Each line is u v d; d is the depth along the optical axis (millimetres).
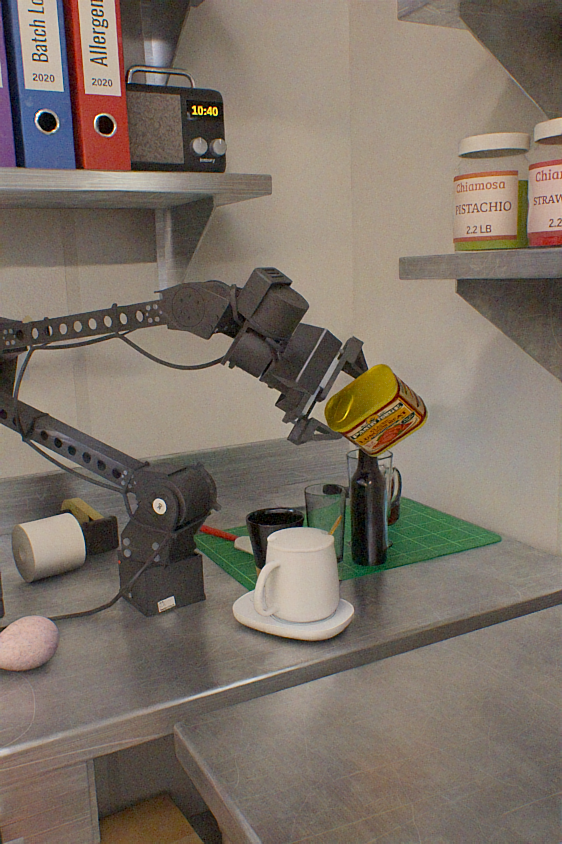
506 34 1004
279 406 959
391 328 1561
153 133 1260
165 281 1472
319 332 815
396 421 943
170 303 951
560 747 721
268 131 1526
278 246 1573
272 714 791
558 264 835
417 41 1389
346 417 941
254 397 1600
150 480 1037
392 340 1563
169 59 1330
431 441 1488
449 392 1424
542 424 1230
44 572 1143
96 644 956
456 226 1060
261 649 928
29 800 786
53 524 1162
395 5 1431
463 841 607
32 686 862
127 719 801
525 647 910
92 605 1071
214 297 920
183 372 1520
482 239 1027
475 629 1013
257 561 1096
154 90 1255
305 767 705
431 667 873
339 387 1692
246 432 1604
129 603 1073
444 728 757
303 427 957
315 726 768
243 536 1288
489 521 1368
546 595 1066
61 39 1071
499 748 722
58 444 1130
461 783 675
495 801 651
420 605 1034
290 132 1548
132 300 1452
